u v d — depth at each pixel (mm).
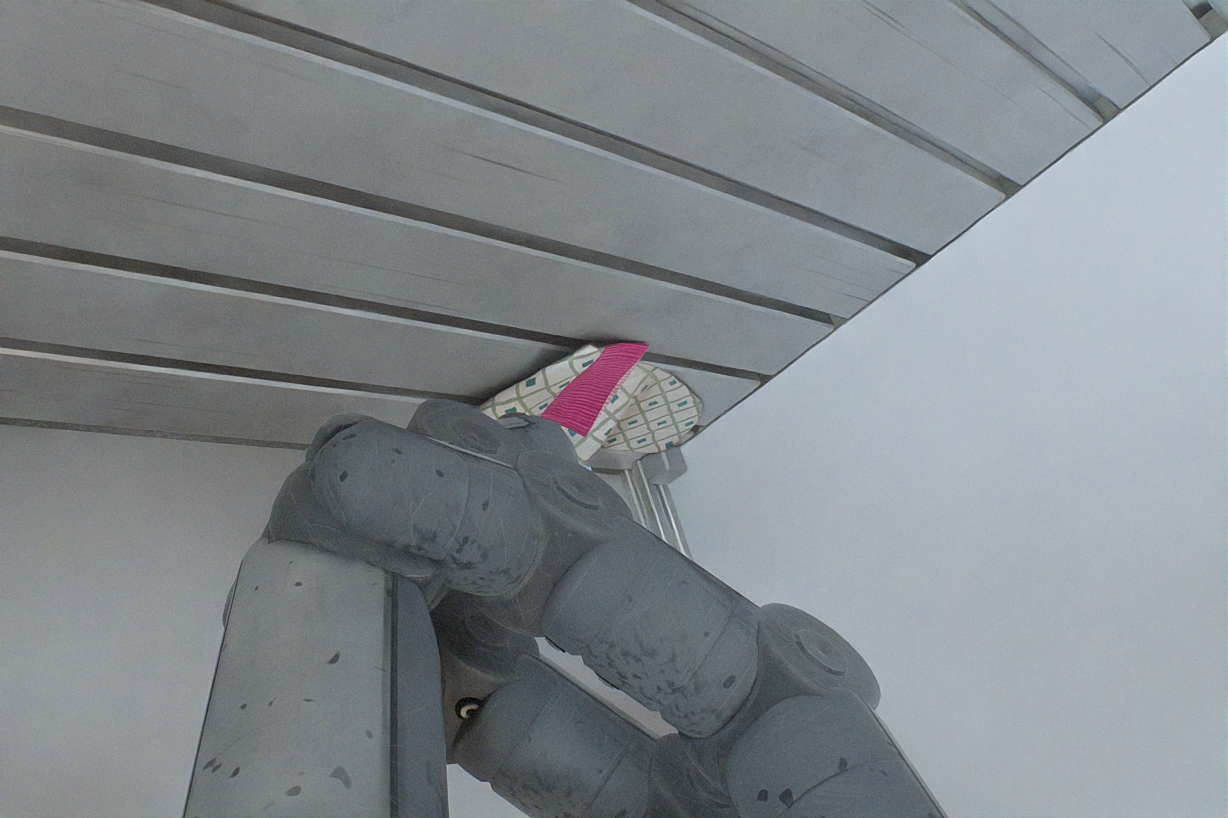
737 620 112
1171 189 415
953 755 464
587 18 311
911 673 488
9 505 390
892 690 494
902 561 500
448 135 339
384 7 285
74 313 360
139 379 408
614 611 111
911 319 512
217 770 75
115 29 263
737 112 370
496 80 324
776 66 364
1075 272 447
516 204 382
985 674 458
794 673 107
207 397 435
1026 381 460
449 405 146
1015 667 447
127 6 258
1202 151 406
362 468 103
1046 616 439
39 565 385
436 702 91
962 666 467
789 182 418
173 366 412
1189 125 411
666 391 551
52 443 416
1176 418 405
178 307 376
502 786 120
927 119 404
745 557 578
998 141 432
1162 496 406
